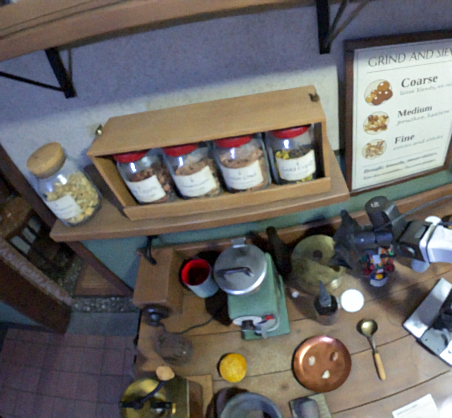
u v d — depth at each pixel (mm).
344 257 590
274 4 498
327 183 481
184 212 439
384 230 592
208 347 570
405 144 762
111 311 1218
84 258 690
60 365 846
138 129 390
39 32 211
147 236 696
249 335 590
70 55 423
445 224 515
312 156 469
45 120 462
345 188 500
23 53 213
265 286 582
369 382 507
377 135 715
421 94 685
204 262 719
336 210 855
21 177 492
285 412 446
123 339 1087
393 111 688
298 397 478
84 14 230
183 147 392
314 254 687
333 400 472
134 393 347
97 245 687
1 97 401
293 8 511
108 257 727
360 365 545
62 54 416
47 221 578
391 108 681
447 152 831
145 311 556
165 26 460
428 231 524
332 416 439
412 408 441
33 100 433
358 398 474
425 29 608
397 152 770
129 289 833
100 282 1353
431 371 514
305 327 637
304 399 468
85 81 457
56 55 413
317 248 732
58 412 631
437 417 414
